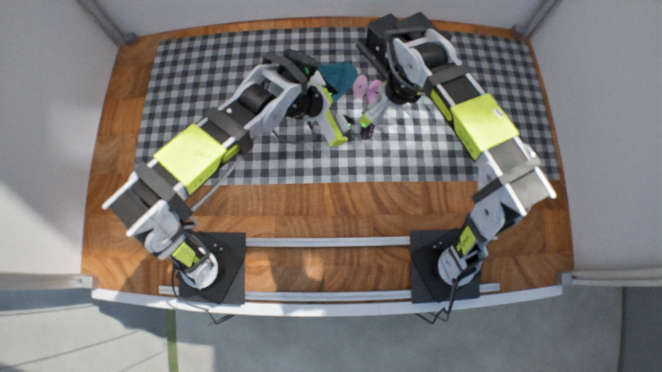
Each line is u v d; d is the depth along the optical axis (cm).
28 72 57.8
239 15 95.4
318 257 81.4
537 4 82.5
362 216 83.6
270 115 46.9
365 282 79.8
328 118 60.4
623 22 51.4
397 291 77.2
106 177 87.3
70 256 76.9
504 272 79.4
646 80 48.3
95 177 87.3
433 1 88.8
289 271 80.8
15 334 58.1
